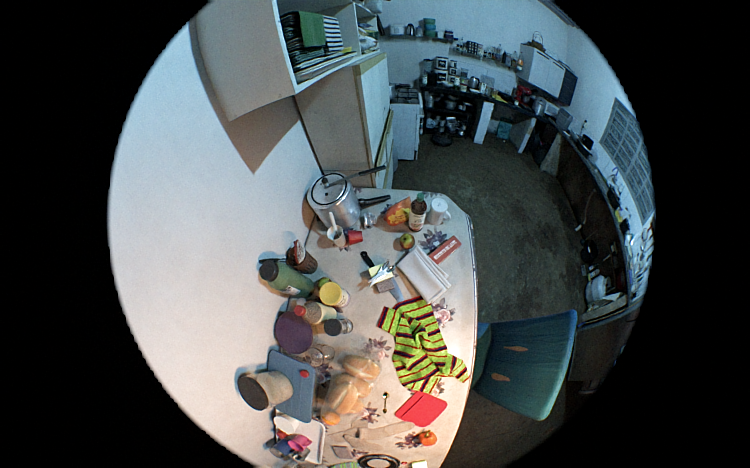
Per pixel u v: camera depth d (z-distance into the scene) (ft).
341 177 2.588
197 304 0.753
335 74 1.598
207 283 0.933
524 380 1.006
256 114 1.362
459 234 2.707
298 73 0.832
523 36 2.810
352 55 1.411
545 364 0.845
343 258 2.657
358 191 3.326
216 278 1.057
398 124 6.105
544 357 0.952
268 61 0.637
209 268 0.986
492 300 4.193
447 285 2.081
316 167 2.999
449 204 3.033
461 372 1.507
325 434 0.980
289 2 0.508
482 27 3.626
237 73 0.640
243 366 1.053
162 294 0.377
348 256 2.670
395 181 7.064
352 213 2.747
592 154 2.924
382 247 2.712
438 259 2.340
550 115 5.374
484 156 7.743
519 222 5.506
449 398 1.327
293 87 0.847
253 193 1.592
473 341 1.748
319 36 0.831
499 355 1.892
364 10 1.531
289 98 1.832
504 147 8.243
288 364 1.475
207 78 0.540
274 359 1.491
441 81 6.379
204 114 0.707
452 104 7.160
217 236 1.114
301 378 1.374
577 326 2.446
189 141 0.647
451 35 4.419
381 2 3.565
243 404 0.677
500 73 5.607
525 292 4.067
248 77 0.703
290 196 2.330
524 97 5.556
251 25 0.331
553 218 5.362
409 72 7.184
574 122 4.002
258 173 1.628
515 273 4.498
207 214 0.987
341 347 1.914
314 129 2.353
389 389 1.533
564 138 4.629
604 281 1.973
